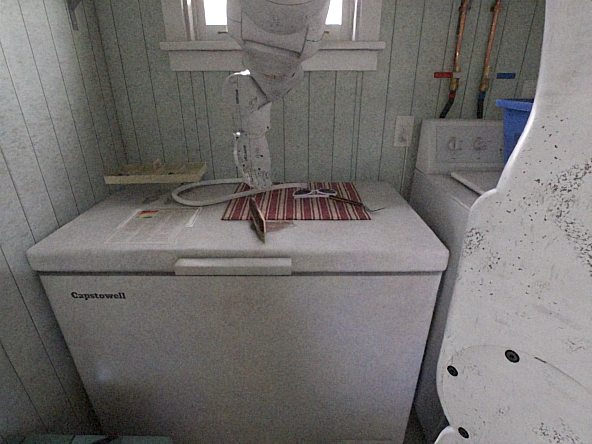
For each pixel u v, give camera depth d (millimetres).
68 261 752
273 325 838
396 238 799
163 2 1055
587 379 195
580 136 193
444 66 1152
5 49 738
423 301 807
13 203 767
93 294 796
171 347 870
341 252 747
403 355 884
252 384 930
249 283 783
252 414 986
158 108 1210
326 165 1303
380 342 864
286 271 724
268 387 935
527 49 1128
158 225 868
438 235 1059
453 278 955
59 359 916
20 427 776
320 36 302
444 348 282
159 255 747
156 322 834
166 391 943
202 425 1009
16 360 771
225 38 1167
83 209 1029
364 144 1269
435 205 1081
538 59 1141
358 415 989
